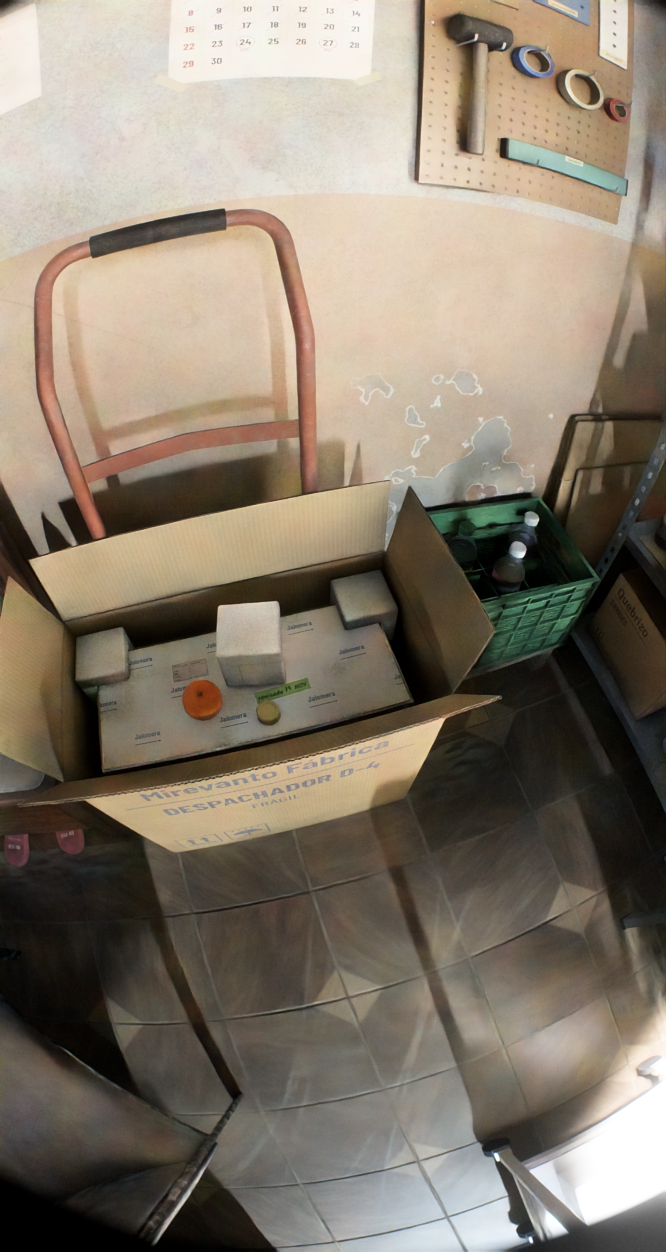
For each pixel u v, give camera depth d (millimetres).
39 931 813
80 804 800
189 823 819
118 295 593
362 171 532
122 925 869
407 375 874
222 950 859
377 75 380
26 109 263
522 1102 548
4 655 553
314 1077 646
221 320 690
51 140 332
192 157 448
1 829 816
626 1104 457
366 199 576
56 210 436
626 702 1134
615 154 491
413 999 787
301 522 748
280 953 863
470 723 1244
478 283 741
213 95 366
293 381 822
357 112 439
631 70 300
